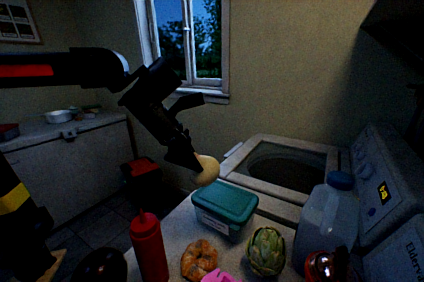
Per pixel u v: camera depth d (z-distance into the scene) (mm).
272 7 1009
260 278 414
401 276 327
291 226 568
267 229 381
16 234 357
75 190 1689
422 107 731
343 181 327
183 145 323
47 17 1791
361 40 870
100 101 2282
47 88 1893
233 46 1193
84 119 1778
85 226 1670
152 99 339
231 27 1159
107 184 1945
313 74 1018
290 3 962
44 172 1468
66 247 1482
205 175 377
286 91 1121
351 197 342
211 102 1432
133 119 2050
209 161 389
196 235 518
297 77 1064
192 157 362
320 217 363
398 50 819
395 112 896
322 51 962
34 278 400
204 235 517
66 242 1523
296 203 627
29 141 1354
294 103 1121
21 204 359
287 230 530
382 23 771
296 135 1181
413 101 851
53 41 1862
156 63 328
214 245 489
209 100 1420
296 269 424
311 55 992
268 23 1045
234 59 1220
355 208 343
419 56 722
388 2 488
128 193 2084
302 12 949
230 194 533
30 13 1680
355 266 436
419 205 384
